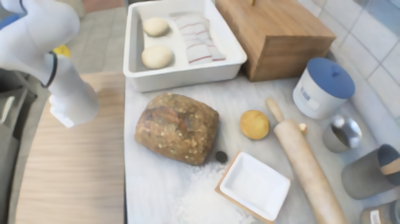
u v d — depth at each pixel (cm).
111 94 68.9
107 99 67.5
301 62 49.3
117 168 52.9
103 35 214.7
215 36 63.7
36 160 51.1
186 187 35.1
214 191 34.9
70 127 58.9
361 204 33.0
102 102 66.5
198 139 34.2
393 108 38.1
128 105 45.5
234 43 50.6
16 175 109.3
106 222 43.7
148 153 38.7
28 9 32.4
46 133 57.2
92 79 73.1
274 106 42.8
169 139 33.2
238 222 31.7
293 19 44.8
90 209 45.1
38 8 32.9
